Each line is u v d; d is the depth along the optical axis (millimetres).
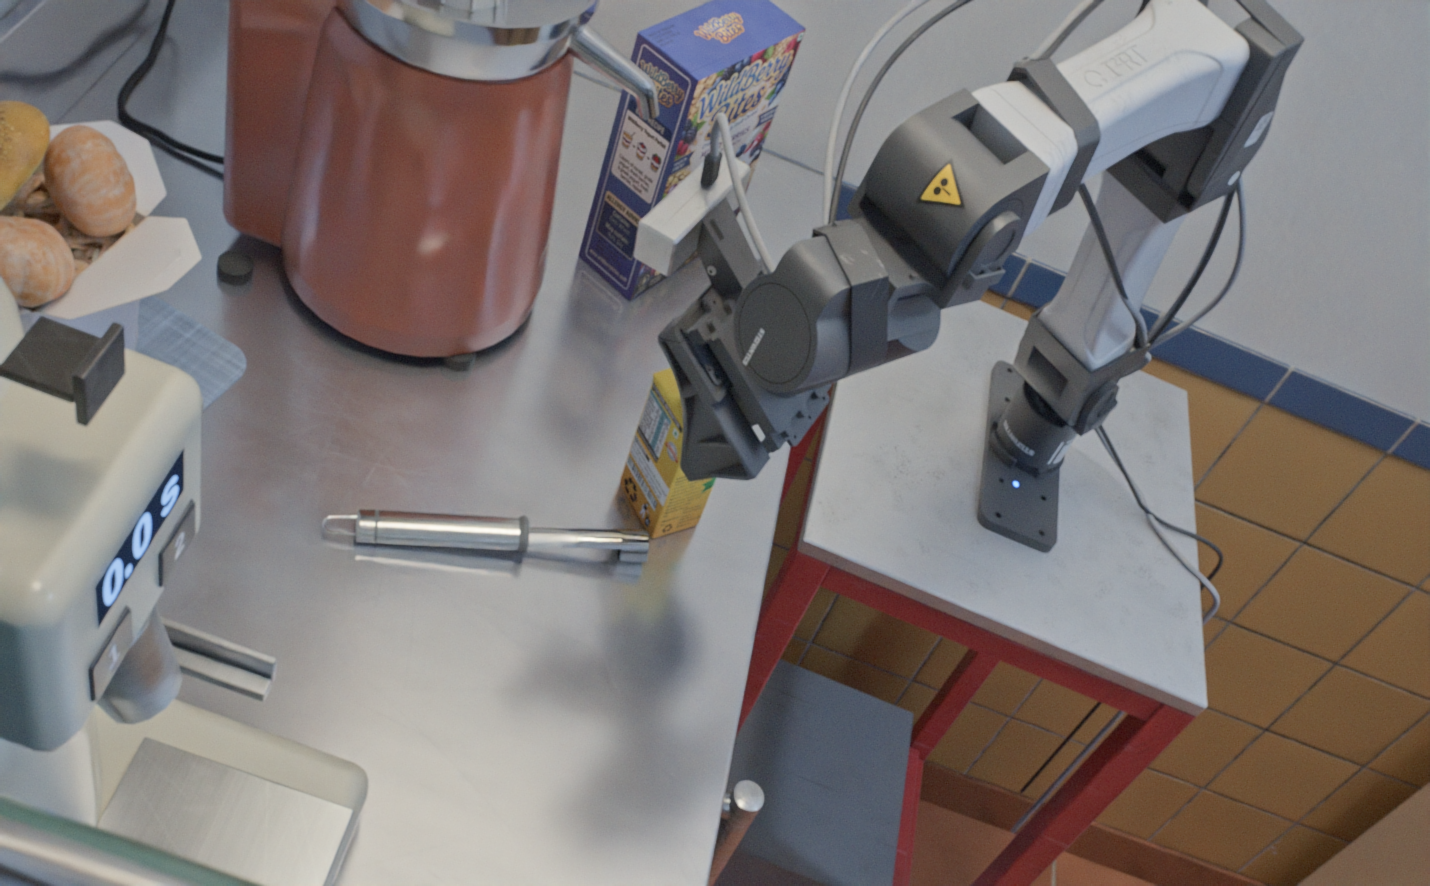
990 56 1174
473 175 837
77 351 384
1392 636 1555
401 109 800
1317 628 1568
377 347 919
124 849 182
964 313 1262
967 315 1261
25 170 720
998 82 1189
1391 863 1668
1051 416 1091
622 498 917
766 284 657
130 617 442
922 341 711
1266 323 1305
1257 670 1635
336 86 814
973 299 695
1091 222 851
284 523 817
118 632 435
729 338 754
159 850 186
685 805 782
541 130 852
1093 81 705
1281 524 1471
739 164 772
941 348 1216
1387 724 1658
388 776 734
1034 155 666
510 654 809
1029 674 1718
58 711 415
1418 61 1107
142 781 646
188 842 634
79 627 402
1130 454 1206
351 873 694
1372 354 1306
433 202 842
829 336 648
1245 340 1323
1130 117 713
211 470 824
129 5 1026
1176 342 1333
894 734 1597
